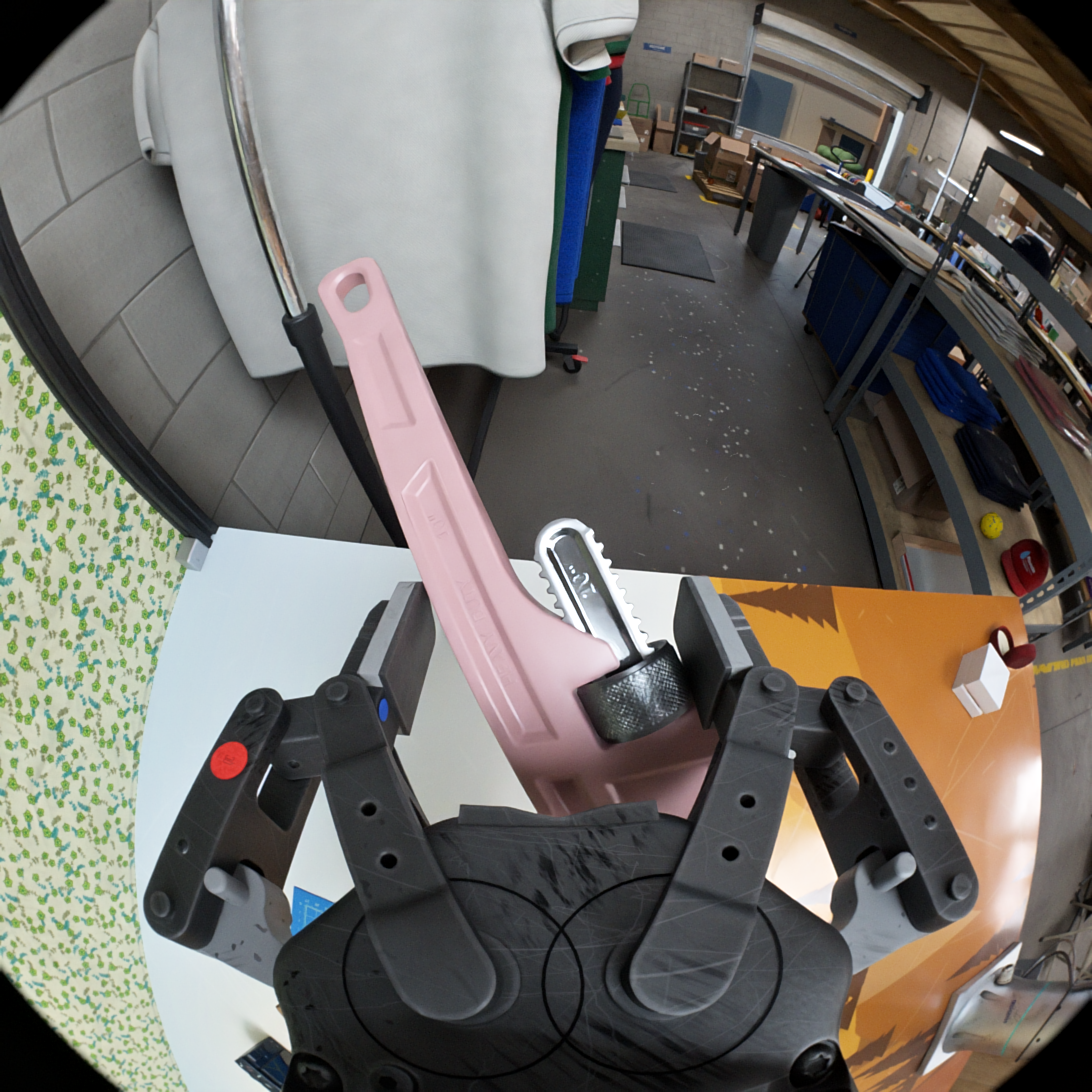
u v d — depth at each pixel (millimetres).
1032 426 589
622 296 2070
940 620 388
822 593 401
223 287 385
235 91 120
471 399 1609
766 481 1493
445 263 408
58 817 118
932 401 1119
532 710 108
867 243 1531
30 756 112
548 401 1619
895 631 381
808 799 72
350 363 128
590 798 100
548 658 106
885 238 1065
